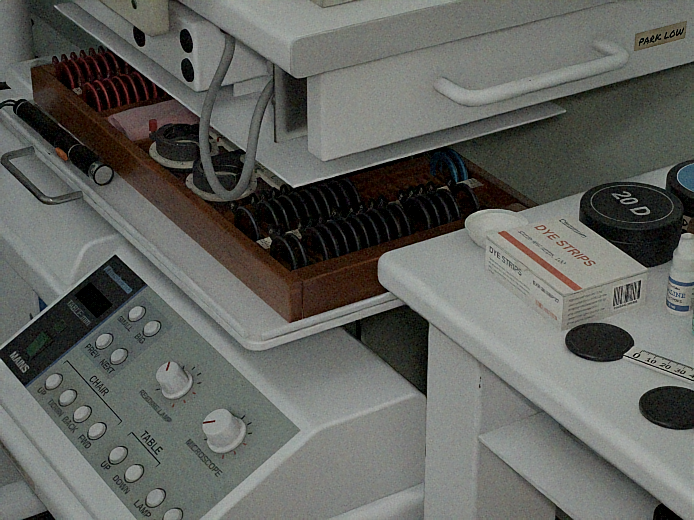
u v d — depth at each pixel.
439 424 1.243
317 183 1.355
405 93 1.198
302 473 1.251
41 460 1.350
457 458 1.233
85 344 1.409
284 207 1.315
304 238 1.296
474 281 1.197
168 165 1.414
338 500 1.283
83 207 1.530
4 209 1.587
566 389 1.081
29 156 1.619
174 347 1.362
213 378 1.320
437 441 1.252
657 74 1.618
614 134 1.697
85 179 1.457
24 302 1.579
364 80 1.174
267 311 1.271
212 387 1.314
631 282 1.152
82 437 1.337
